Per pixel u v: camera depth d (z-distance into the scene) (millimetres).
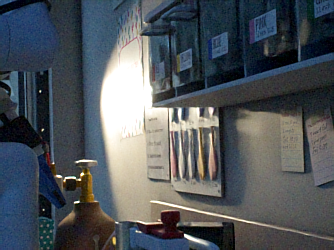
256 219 1228
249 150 1252
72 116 2840
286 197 1116
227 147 1353
